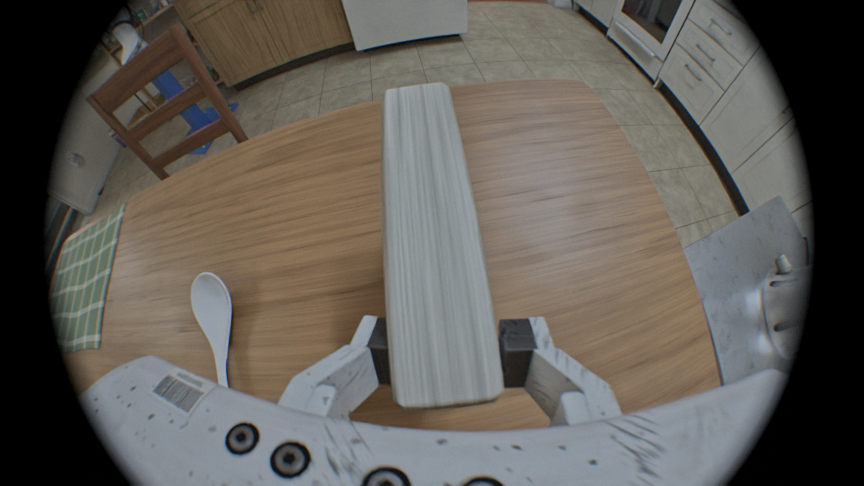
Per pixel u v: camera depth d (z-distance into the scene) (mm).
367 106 288
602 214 215
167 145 1542
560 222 216
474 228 84
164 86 1038
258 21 1164
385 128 103
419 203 88
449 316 74
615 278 193
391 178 93
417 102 107
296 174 259
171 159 544
